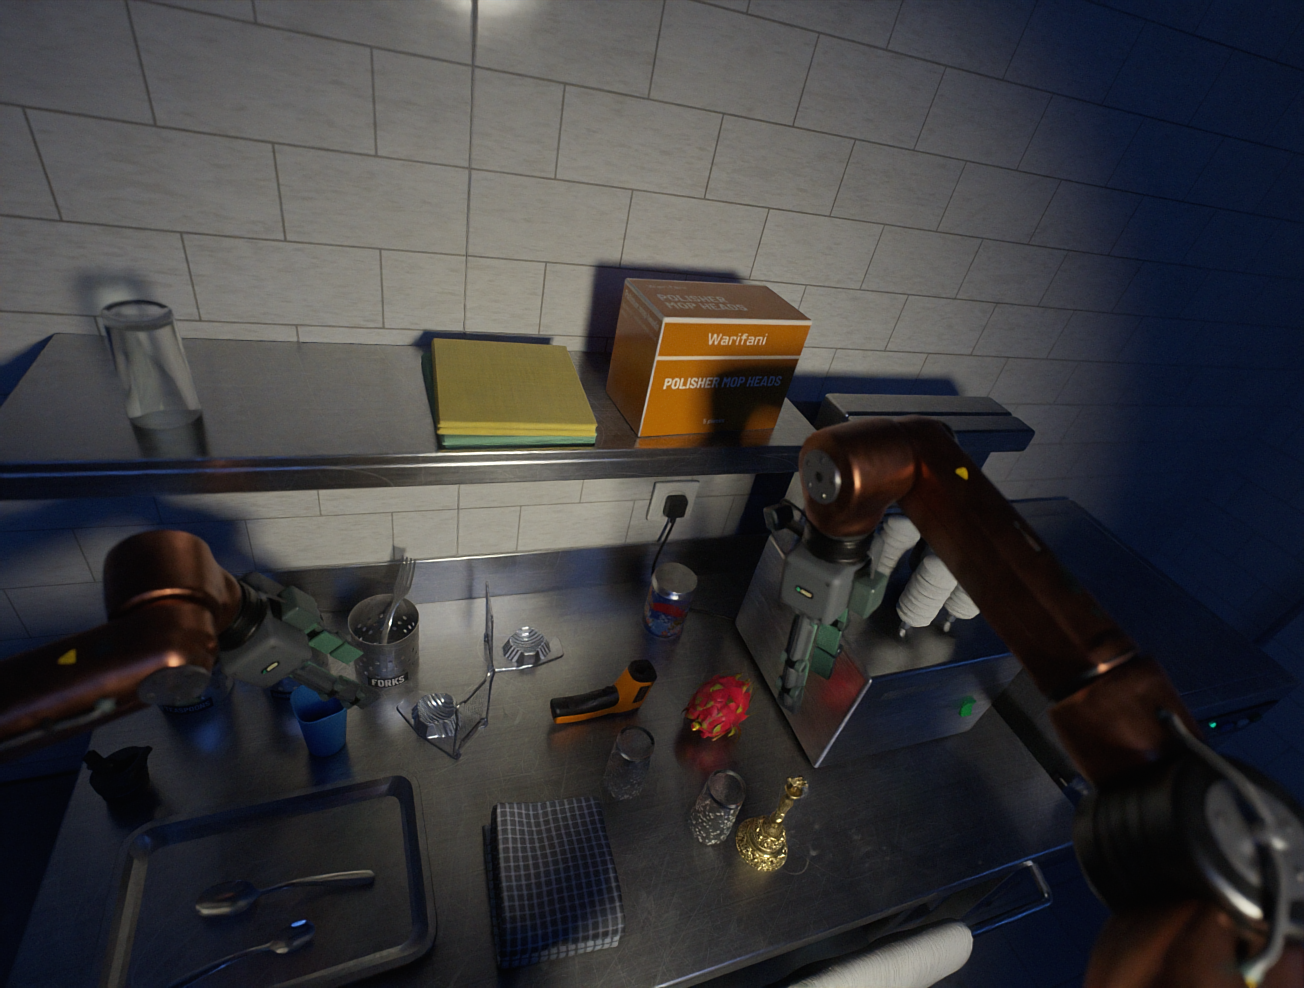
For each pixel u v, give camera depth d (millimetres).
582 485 1110
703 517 1254
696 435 824
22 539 864
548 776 949
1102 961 382
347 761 908
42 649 491
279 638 620
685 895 857
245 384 721
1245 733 1823
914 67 847
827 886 901
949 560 560
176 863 771
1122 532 1850
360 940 747
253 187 704
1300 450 1682
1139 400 1472
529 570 1186
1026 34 867
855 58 817
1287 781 1744
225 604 581
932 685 970
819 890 895
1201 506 1890
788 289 997
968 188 986
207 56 628
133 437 618
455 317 863
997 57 874
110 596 520
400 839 840
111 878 733
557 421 722
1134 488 1715
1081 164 1024
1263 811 381
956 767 1099
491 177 772
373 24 651
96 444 600
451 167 752
